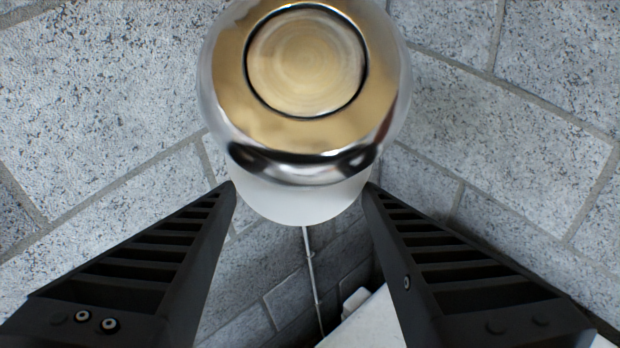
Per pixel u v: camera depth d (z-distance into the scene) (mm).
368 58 64
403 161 783
